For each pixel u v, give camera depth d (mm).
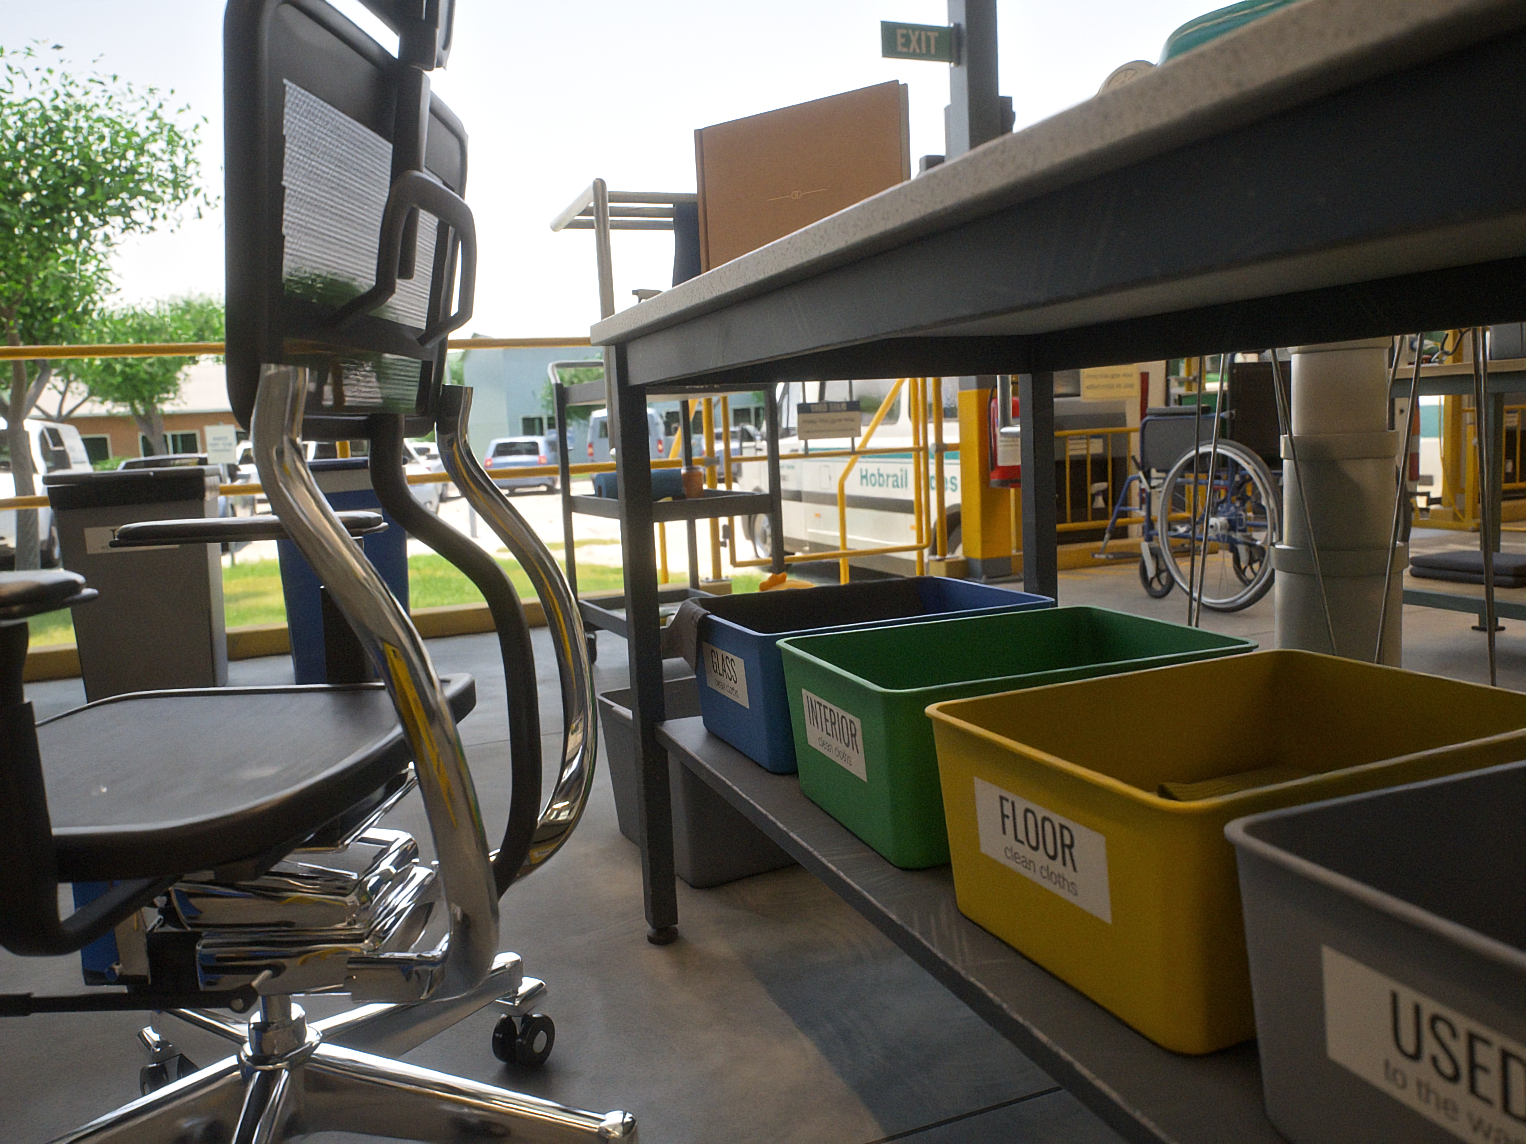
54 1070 1382
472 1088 1006
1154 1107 663
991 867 873
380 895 969
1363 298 1224
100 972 929
